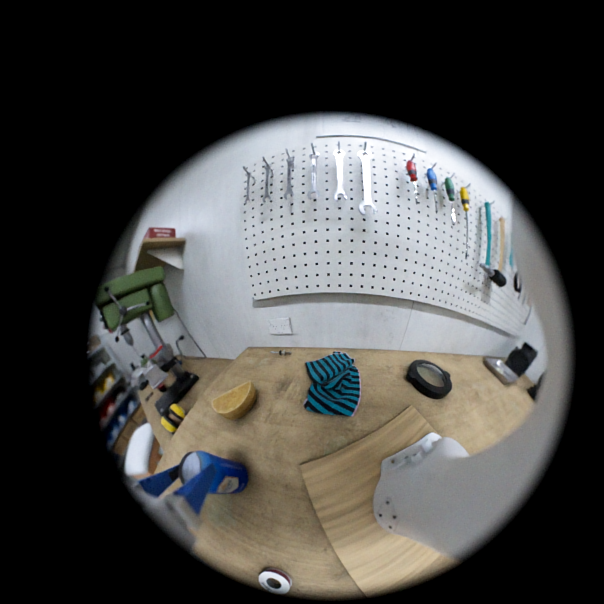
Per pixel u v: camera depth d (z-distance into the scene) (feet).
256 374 1.211
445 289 0.921
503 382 0.711
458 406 0.727
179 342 1.898
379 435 0.658
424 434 0.597
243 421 0.730
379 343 1.595
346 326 1.482
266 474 0.446
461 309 1.005
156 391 0.888
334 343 1.655
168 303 0.736
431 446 0.396
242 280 1.114
